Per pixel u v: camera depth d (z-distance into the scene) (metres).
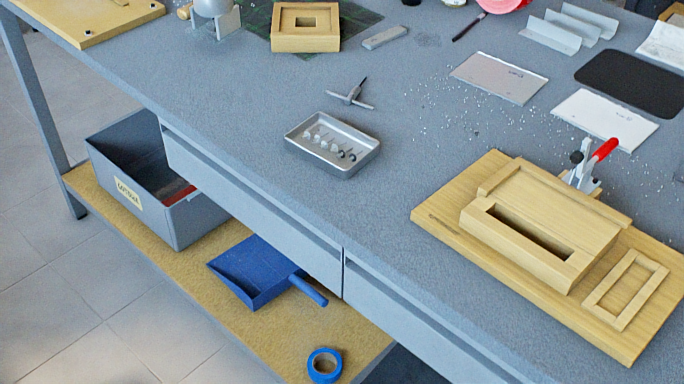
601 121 1.091
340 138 1.048
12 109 2.517
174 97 1.129
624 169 1.008
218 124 1.075
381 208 0.939
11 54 1.665
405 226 0.913
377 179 0.983
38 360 1.721
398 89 1.155
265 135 1.056
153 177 1.945
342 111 1.106
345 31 1.295
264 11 1.351
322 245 1.037
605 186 0.979
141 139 1.969
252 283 1.663
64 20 1.281
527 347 0.773
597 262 0.845
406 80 1.176
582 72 1.198
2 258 1.973
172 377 1.692
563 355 0.765
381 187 0.971
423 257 0.873
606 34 1.302
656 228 0.917
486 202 0.883
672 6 2.774
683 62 1.229
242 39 1.271
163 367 1.712
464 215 0.870
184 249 1.747
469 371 0.914
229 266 1.704
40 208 2.130
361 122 1.084
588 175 0.892
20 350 1.742
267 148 1.032
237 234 1.789
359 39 1.276
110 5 1.327
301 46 1.227
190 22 1.316
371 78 1.179
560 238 0.836
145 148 1.999
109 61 1.209
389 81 1.173
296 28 1.243
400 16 1.345
